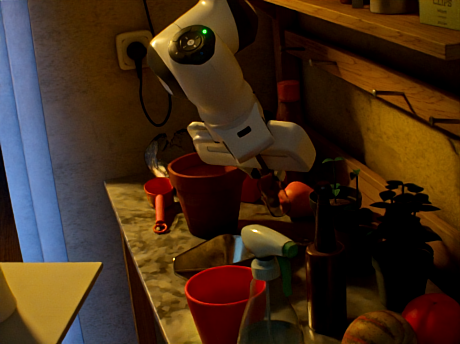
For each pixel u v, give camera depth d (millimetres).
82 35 1624
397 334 862
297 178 1464
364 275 1165
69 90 1653
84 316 1830
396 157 1290
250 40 1148
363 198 1374
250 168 1266
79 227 1757
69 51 1627
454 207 1123
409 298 1043
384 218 1046
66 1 1592
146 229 1403
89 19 1618
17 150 1878
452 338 909
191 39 1039
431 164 1173
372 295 1107
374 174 1338
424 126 1174
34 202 1811
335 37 1456
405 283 1030
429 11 865
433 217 1144
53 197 1820
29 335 1053
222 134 1109
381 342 854
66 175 1710
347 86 1443
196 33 1041
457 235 1077
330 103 1542
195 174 1402
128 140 1727
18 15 1666
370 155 1394
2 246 3466
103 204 1757
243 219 1411
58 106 1657
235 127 1107
